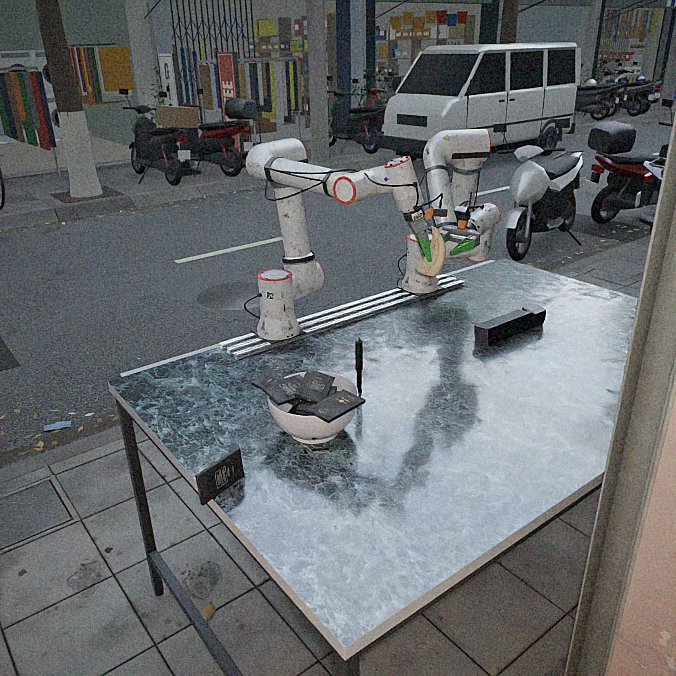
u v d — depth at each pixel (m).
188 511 2.757
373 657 2.085
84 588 2.380
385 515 1.388
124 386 1.939
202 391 1.901
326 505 1.422
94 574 2.440
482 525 1.353
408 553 1.283
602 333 2.215
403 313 2.414
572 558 2.464
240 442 1.654
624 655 1.296
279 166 1.912
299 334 2.197
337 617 1.144
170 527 2.668
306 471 1.536
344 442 1.644
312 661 2.076
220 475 1.456
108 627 2.214
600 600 1.377
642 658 1.261
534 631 2.164
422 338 2.208
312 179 1.828
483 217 2.053
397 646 2.121
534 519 1.371
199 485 1.408
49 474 3.017
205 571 2.441
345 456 1.588
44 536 2.635
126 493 2.878
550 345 2.137
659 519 1.142
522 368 1.993
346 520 1.376
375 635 1.135
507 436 1.654
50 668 2.074
